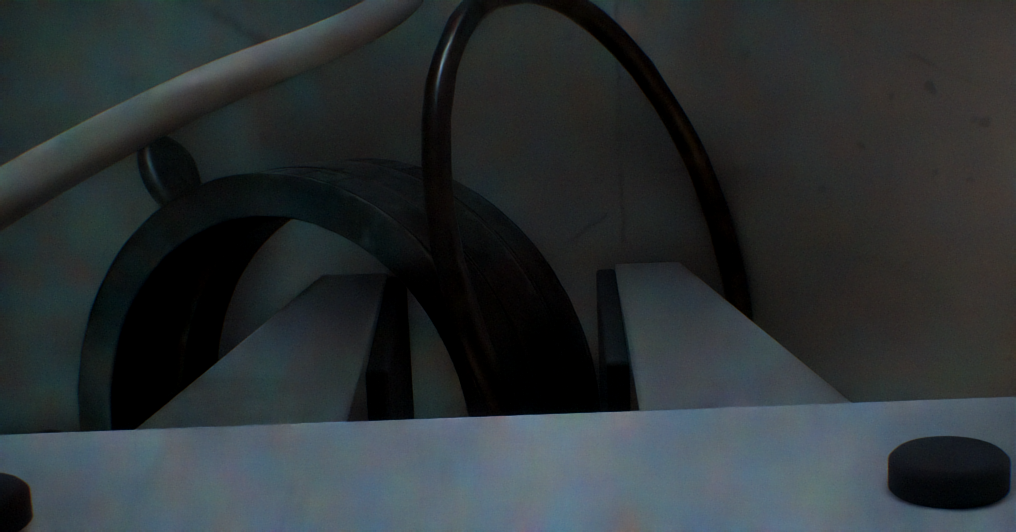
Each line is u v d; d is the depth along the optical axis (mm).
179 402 183
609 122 244
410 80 250
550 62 245
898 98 236
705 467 114
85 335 239
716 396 179
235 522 109
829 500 109
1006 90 232
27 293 265
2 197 142
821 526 106
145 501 112
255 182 223
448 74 199
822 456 115
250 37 255
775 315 241
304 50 183
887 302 238
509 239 227
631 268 223
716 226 239
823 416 121
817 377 183
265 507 111
